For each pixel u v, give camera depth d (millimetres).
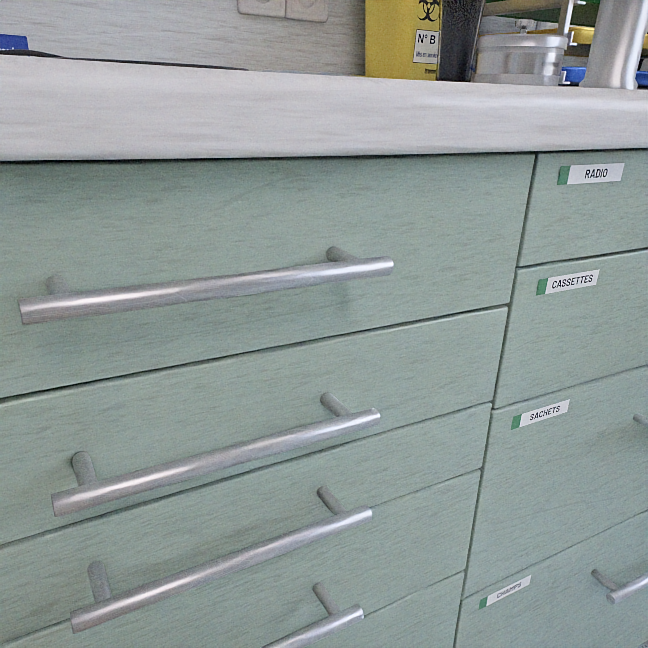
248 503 404
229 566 360
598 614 764
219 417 367
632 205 499
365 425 375
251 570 428
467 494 529
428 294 419
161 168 297
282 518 425
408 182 375
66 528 344
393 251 389
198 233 318
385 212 375
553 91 376
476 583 590
